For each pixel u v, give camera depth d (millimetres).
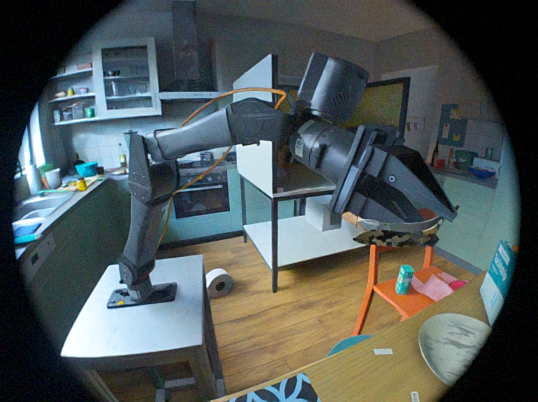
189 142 333
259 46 2278
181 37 2019
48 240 968
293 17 2413
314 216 2439
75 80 1981
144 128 2429
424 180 207
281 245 2098
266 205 2690
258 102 278
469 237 1877
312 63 244
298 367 1225
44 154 1760
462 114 1943
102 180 1825
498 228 1607
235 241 2659
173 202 2281
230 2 2032
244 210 2478
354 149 213
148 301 573
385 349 377
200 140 325
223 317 1590
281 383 330
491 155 1913
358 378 331
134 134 359
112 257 1870
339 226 2413
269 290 1858
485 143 2006
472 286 509
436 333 386
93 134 2248
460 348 345
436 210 169
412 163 230
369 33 2755
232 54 2216
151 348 450
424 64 2471
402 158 208
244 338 1422
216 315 1608
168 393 1029
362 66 3137
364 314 1002
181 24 1973
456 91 2187
